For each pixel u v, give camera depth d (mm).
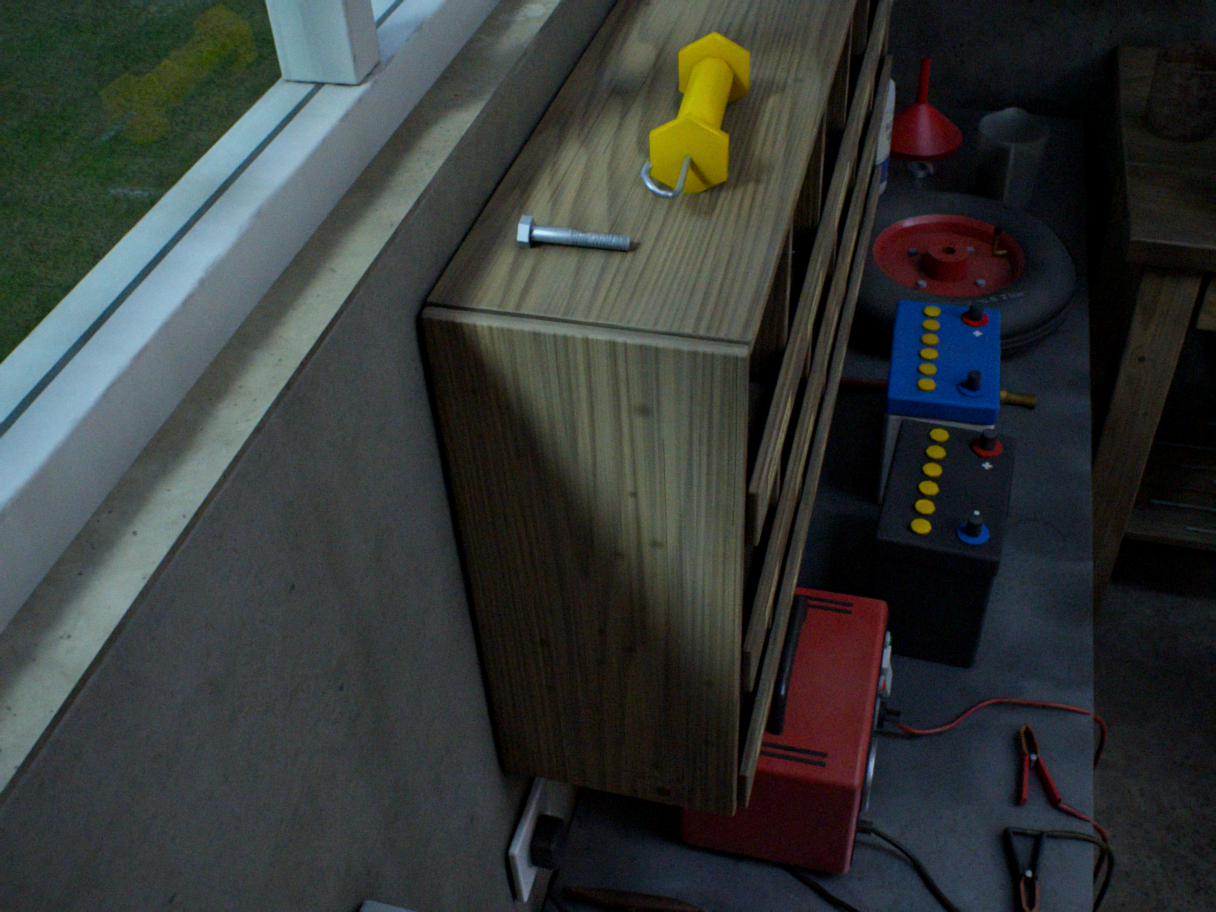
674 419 729
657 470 760
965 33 2345
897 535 1338
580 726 959
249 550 582
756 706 1013
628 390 724
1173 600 2464
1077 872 1239
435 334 734
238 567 574
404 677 797
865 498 1643
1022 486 1645
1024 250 1905
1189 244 1795
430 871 898
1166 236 1810
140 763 516
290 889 673
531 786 1142
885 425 1542
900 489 1389
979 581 1335
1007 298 1790
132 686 503
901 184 2214
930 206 1997
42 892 461
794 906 1230
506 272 752
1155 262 1826
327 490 653
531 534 828
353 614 707
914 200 2003
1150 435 2075
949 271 1893
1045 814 1289
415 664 813
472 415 770
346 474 673
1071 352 1845
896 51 2403
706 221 783
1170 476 2438
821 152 943
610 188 817
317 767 687
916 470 1410
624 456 759
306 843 686
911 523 1345
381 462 716
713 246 762
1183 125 1989
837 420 1759
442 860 921
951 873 1246
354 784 741
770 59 946
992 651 1449
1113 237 2399
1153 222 1838
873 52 1206
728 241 765
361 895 775
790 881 1250
